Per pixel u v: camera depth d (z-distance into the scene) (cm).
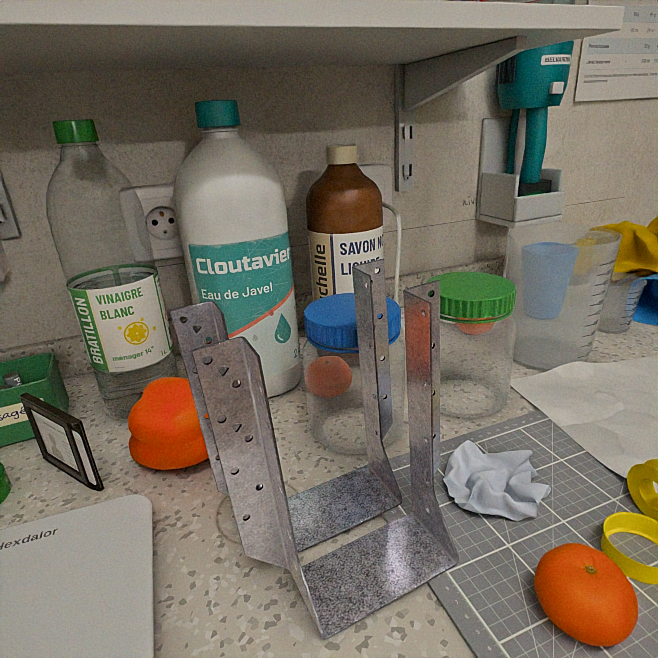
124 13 29.3
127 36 32.9
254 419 26.0
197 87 54.1
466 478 38.0
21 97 48.5
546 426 43.9
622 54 74.1
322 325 38.0
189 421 38.2
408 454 41.4
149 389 41.1
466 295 42.4
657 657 25.1
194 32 32.9
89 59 41.8
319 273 53.3
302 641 27.3
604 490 36.2
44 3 27.7
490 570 30.5
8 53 36.6
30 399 40.4
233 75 55.1
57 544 32.6
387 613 28.6
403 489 37.5
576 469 38.5
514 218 67.2
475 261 78.0
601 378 51.5
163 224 55.6
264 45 40.0
